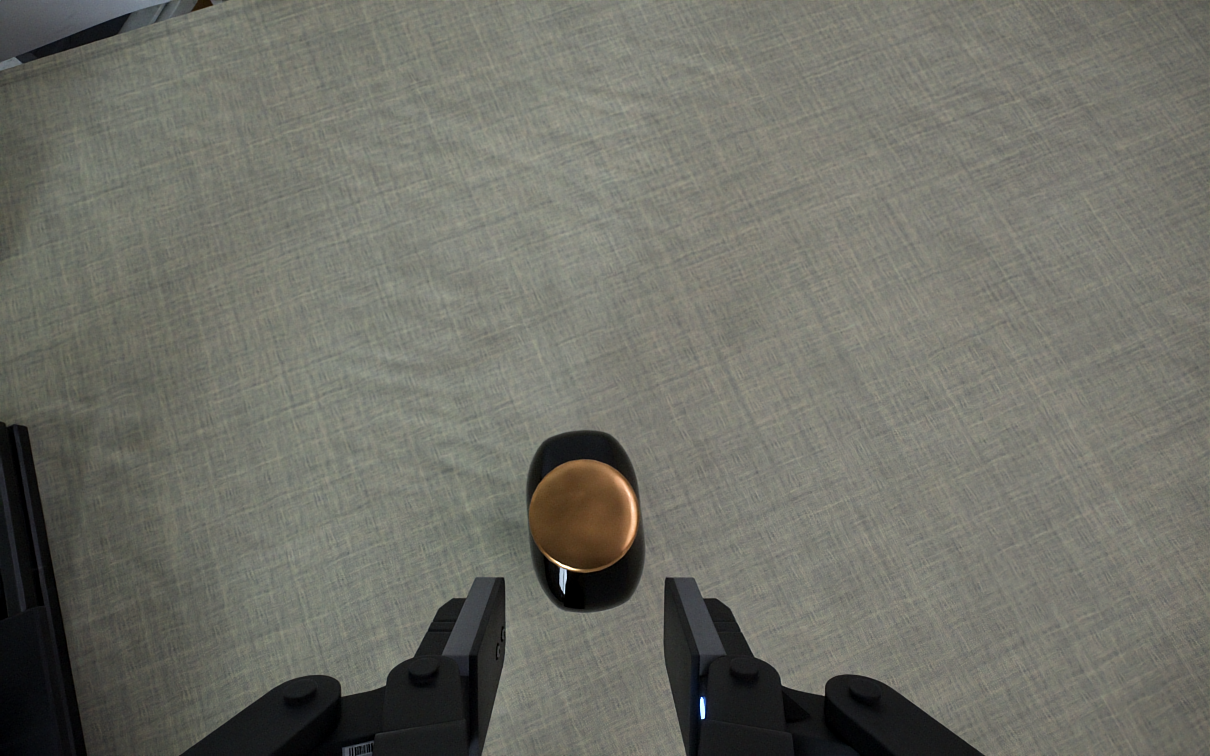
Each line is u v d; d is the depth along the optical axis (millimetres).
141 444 308
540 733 277
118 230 339
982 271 337
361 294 330
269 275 333
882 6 383
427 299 330
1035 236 343
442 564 295
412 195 346
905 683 283
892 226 344
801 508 303
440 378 319
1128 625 291
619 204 346
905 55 374
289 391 316
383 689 105
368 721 97
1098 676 285
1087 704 282
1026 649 288
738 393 318
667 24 378
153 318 326
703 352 324
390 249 337
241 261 335
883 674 284
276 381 317
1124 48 377
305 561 295
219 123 357
